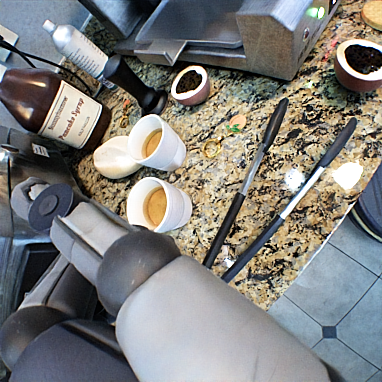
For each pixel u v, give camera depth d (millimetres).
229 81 217
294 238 151
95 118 320
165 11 270
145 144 224
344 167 139
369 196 567
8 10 206
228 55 183
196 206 209
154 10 274
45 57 323
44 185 56
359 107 139
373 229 554
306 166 156
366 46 116
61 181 258
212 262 178
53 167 280
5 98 214
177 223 180
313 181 135
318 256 816
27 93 225
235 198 164
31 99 230
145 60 243
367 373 553
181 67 271
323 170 133
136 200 191
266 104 186
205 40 189
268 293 152
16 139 275
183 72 219
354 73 116
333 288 753
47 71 238
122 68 195
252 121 192
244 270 168
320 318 751
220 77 226
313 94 162
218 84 225
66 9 291
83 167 379
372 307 645
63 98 261
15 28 242
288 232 154
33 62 311
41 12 260
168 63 213
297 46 129
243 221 177
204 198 205
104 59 301
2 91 207
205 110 228
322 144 151
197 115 234
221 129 210
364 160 132
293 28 110
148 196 202
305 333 768
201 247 196
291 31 112
